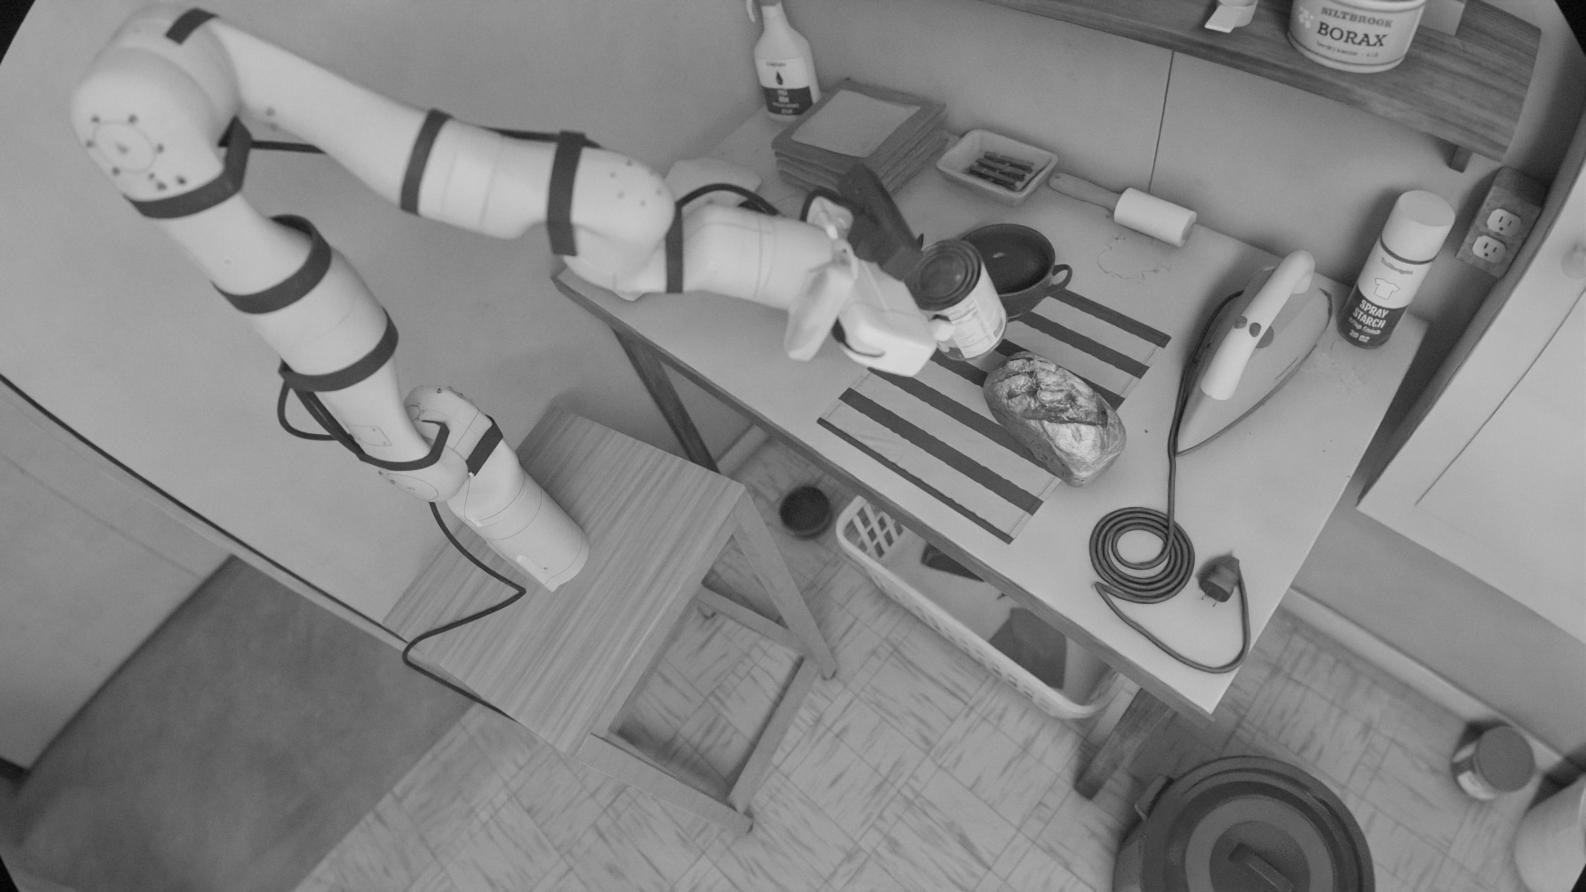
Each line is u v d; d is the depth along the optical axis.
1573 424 0.686
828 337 1.084
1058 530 0.856
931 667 1.658
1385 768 1.349
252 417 1.055
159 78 0.389
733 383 1.075
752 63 1.414
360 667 1.959
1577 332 0.624
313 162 0.951
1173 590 0.786
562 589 0.994
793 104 1.346
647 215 0.529
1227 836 1.015
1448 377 0.798
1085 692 1.559
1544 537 0.802
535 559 0.937
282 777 1.828
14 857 1.832
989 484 0.904
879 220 0.606
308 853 1.704
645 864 1.556
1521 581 0.874
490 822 1.668
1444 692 1.345
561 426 1.149
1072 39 0.996
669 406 1.567
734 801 1.461
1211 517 0.825
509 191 0.504
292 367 0.601
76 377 0.848
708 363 1.105
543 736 0.889
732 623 1.812
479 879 1.602
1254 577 0.779
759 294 0.616
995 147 1.207
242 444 1.062
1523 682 1.178
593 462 1.098
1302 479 0.824
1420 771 1.328
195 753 1.917
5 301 0.743
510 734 1.774
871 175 0.645
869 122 1.199
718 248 0.576
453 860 1.636
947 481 0.918
